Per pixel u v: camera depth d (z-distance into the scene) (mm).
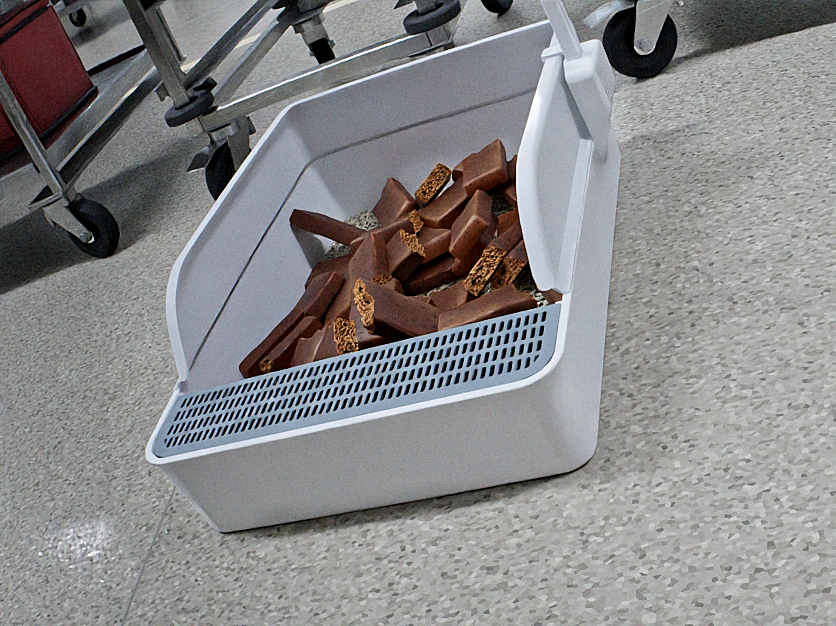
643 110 1193
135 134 1870
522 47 1033
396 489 730
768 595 595
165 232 1349
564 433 701
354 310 856
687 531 653
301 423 693
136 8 1123
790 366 757
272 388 741
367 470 715
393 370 715
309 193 1091
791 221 915
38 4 1377
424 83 1052
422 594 663
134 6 1121
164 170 1593
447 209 1008
